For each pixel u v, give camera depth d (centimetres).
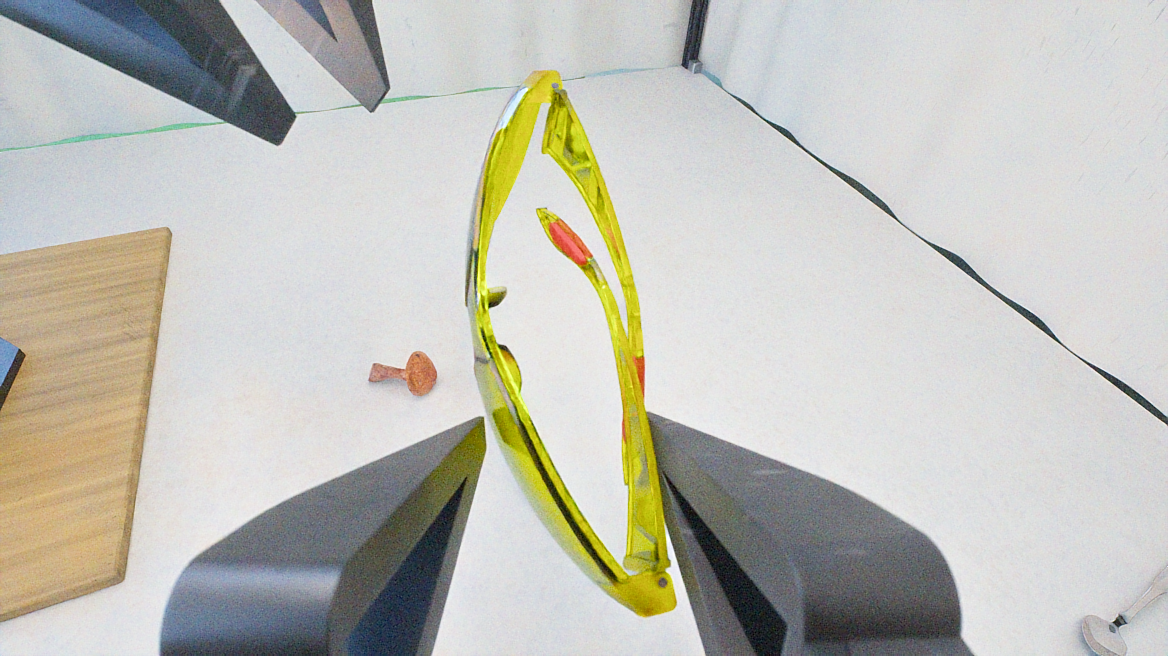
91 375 47.1
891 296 60.4
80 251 57.9
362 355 51.5
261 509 40.9
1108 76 49.0
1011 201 59.0
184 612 6.5
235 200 67.4
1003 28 55.0
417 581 10.6
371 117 83.5
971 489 44.6
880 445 47.1
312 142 77.7
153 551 38.5
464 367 51.0
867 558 6.9
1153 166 47.6
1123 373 53.0
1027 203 57.3
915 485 44.6
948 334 56.7
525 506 41.9
